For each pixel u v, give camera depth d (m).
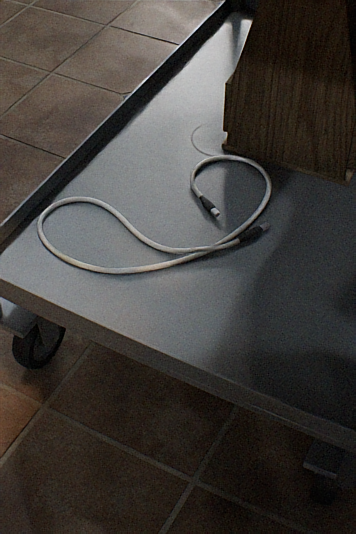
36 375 1.055
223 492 0.906
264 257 0.924
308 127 0.996
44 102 1.572
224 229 0.963
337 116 0.964
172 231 0.963
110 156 1.082
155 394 1.026
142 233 0.962
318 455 0.791
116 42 1.749
